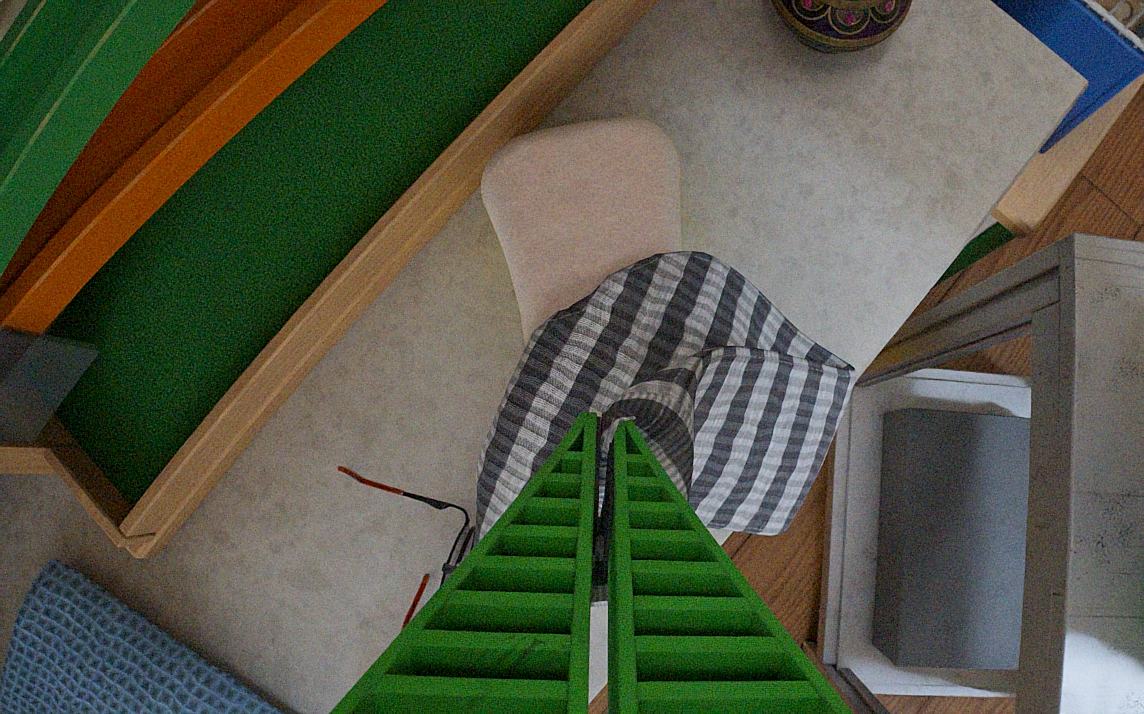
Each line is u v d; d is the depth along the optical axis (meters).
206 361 0.270
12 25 0.170
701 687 0.099
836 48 0.289
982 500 0.833
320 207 0.279
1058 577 0.386
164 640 0.261
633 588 0.122
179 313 0.272
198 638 0.273
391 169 0.282
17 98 0.180
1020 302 0.462
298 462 0.284
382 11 0.291
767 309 0.283
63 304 0.216
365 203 0.280
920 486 0.833
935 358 0.670
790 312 0.298
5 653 0.267
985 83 0.315
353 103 0.285
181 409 0.267
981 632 0.814
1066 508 0.386
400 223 0.266
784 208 0.304
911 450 0.838
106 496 0.253
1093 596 0.376
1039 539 0.415
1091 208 1.151
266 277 0.275
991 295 0.509
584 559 0.120
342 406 0.287
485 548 0.120
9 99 0.180
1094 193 1.154
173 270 0.274
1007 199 0.492
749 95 0.310
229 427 0.259
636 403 0.170
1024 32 0.319
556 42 0.272
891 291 0.301
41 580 0.255
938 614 0.815
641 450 0.156
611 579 0.129
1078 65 0.407
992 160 0.310
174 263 0.275
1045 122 0.314
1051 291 0.422
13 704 0.245
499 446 0.240
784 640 0.109
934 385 0.952
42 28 0.176
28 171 0.172
